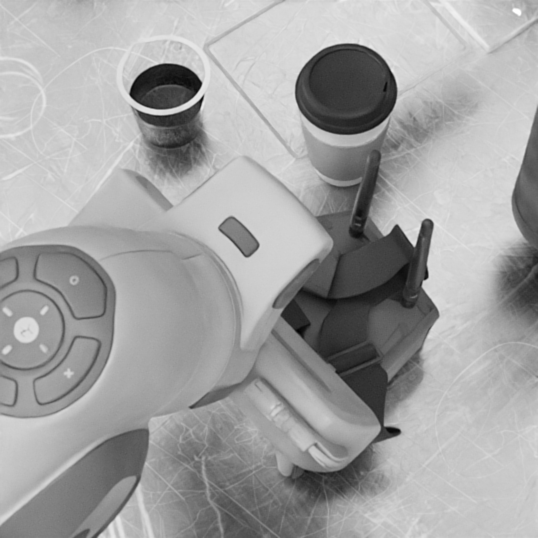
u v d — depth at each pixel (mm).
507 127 1095
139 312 616
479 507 974
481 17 1127
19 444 620
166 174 1087
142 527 975
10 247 617
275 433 785
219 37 1136
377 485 982
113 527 976
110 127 1105
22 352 604
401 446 993
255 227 732
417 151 1088
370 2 1145
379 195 1074
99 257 616
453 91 1109
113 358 603
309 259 728
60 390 600
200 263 709
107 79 1123
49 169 1092
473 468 985
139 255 639
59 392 600
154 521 977
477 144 1089
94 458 648
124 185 814
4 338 607
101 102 1115
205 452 996
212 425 1004
